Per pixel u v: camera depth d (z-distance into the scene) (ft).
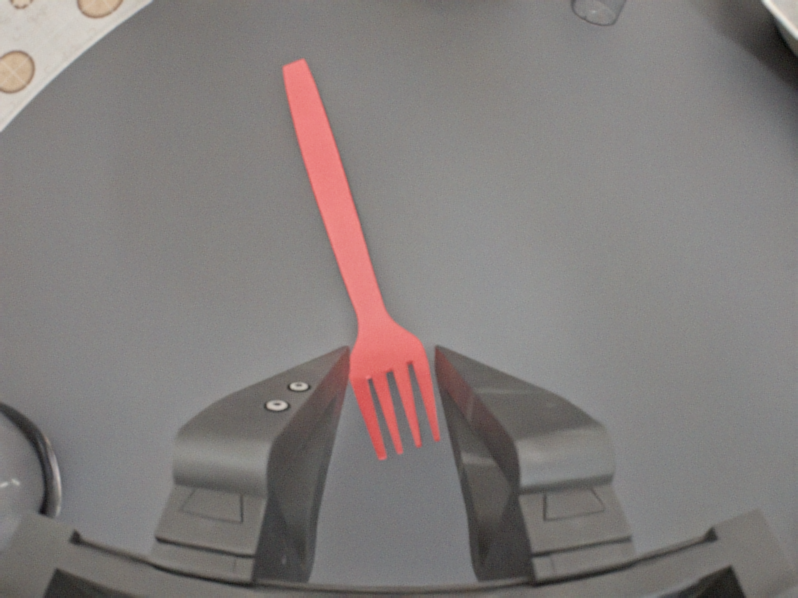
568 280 0.523
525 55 0.637
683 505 0.422
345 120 0.630
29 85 0.798
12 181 0.735
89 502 0.502
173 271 0.591
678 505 0.423
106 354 0.567
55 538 0.170
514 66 0.632
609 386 0.480
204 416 0.254
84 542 0.183
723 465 0.427
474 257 0.545
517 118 0.600
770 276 0.486
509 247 0.544
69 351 0.578
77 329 0.587
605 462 0.223
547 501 0.218
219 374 0.538
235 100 0.675
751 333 0.469
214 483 0.220
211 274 0.581
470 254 0.547
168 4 0.836
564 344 0.502
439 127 0.608
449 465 0.478
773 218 0.509
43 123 0.777
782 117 0.560
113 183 0.663
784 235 0.499
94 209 0.653
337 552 0.460
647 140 0.569
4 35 0.617
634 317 0.500
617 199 0.547
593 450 0.225
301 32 0.711
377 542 0.459
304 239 0.579
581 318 0.508
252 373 0.534
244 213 0.603
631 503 0.435
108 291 0.598
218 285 0.575
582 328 0.504
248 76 0.690
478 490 0.331
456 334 0.521
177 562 0.177
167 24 0.801
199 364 0.545
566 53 0.633
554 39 0.645
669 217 0.531
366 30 0.691
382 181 0.591
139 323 0.574
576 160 0.570
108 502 0.500
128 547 0.478
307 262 0.568
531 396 0.299
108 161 0.683
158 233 0.614
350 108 0.636
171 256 0.599
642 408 0.467
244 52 0.715
